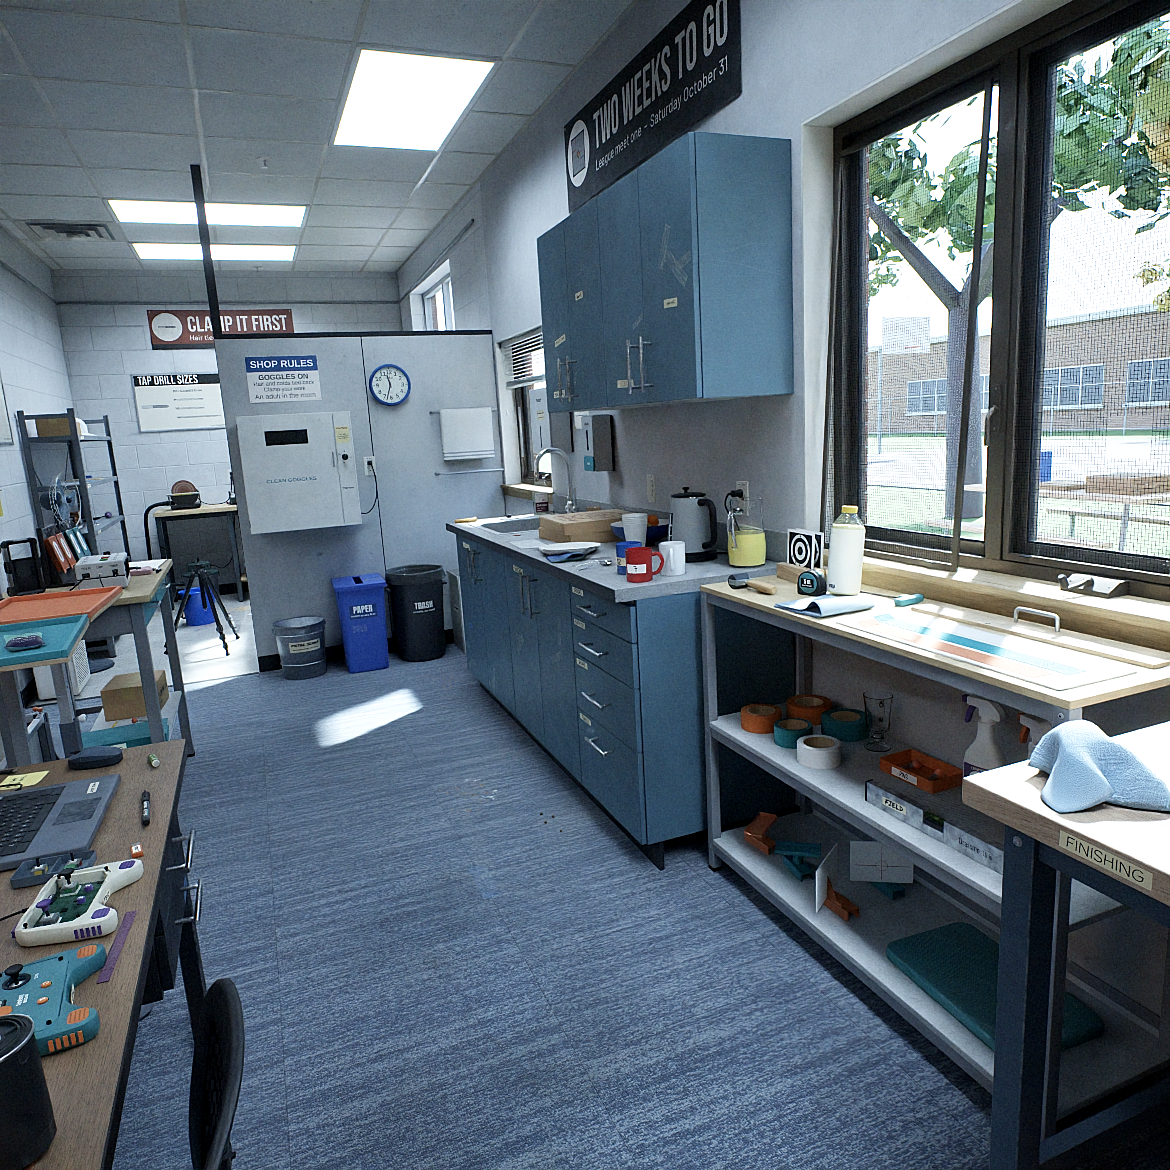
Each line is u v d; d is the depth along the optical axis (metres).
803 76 2.297
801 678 2.609
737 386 2.436
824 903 2.184
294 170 4.791
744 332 2.417
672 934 2.284
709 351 2.385
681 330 2.429
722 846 2.518
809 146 2.346
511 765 3.493
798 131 2.345
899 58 1.975
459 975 2.164
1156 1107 1.389
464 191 5.420
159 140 4.193
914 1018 1.797
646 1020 1.962
